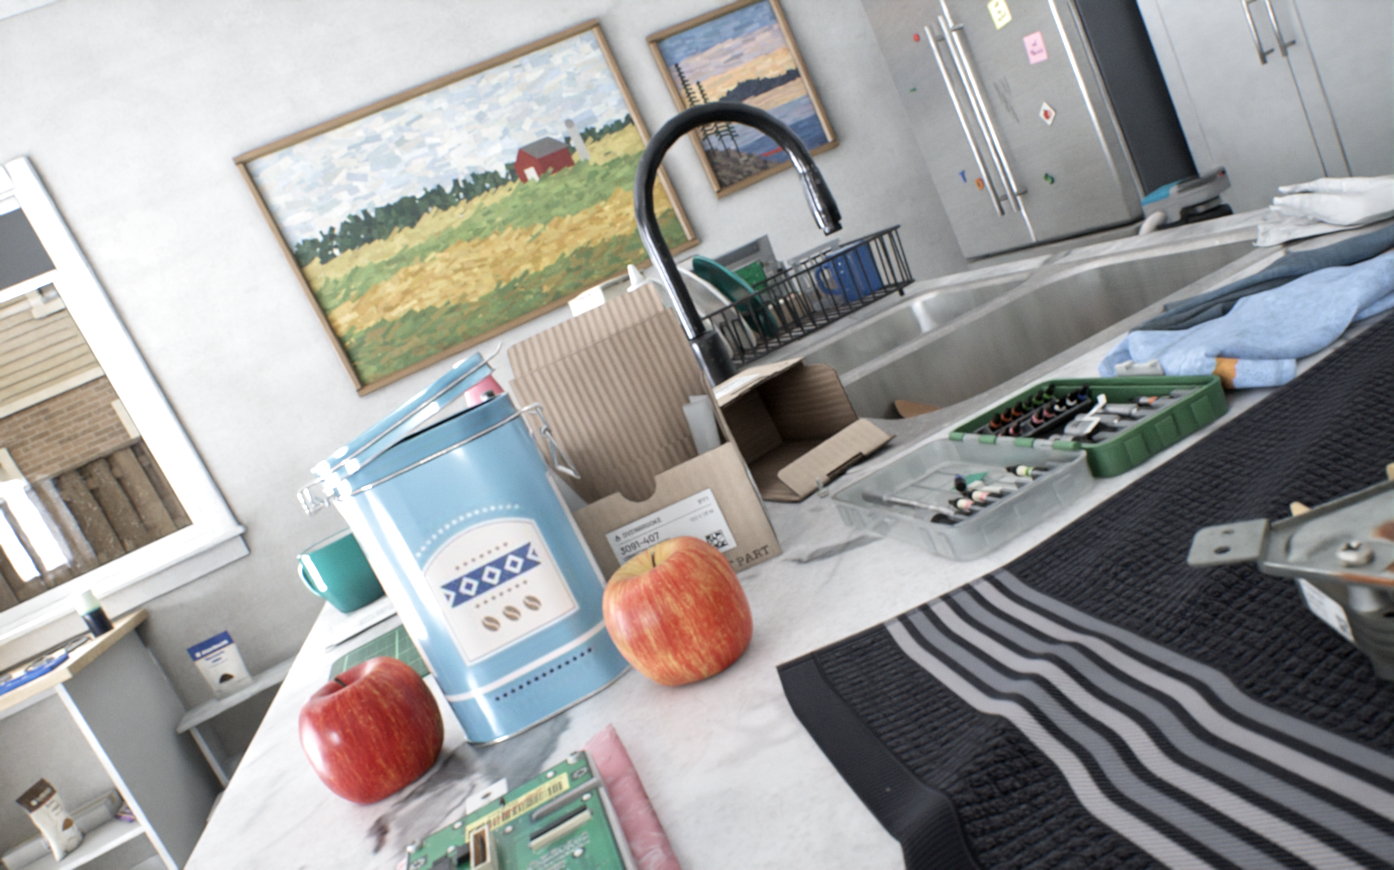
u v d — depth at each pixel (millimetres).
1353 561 277
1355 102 2229
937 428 779
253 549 3239
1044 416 641
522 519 547
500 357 3416
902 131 3772
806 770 387
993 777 316
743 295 1784
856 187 3735
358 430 3305
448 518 536
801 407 896
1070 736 327
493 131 3356
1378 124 2204
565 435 739
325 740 532
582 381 735
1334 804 253
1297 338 587
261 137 3174
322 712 535
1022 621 418
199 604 3204
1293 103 2359
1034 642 396
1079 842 280
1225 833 260
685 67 3521
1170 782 287
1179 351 598
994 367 1234
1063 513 518
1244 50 2422
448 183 3327
